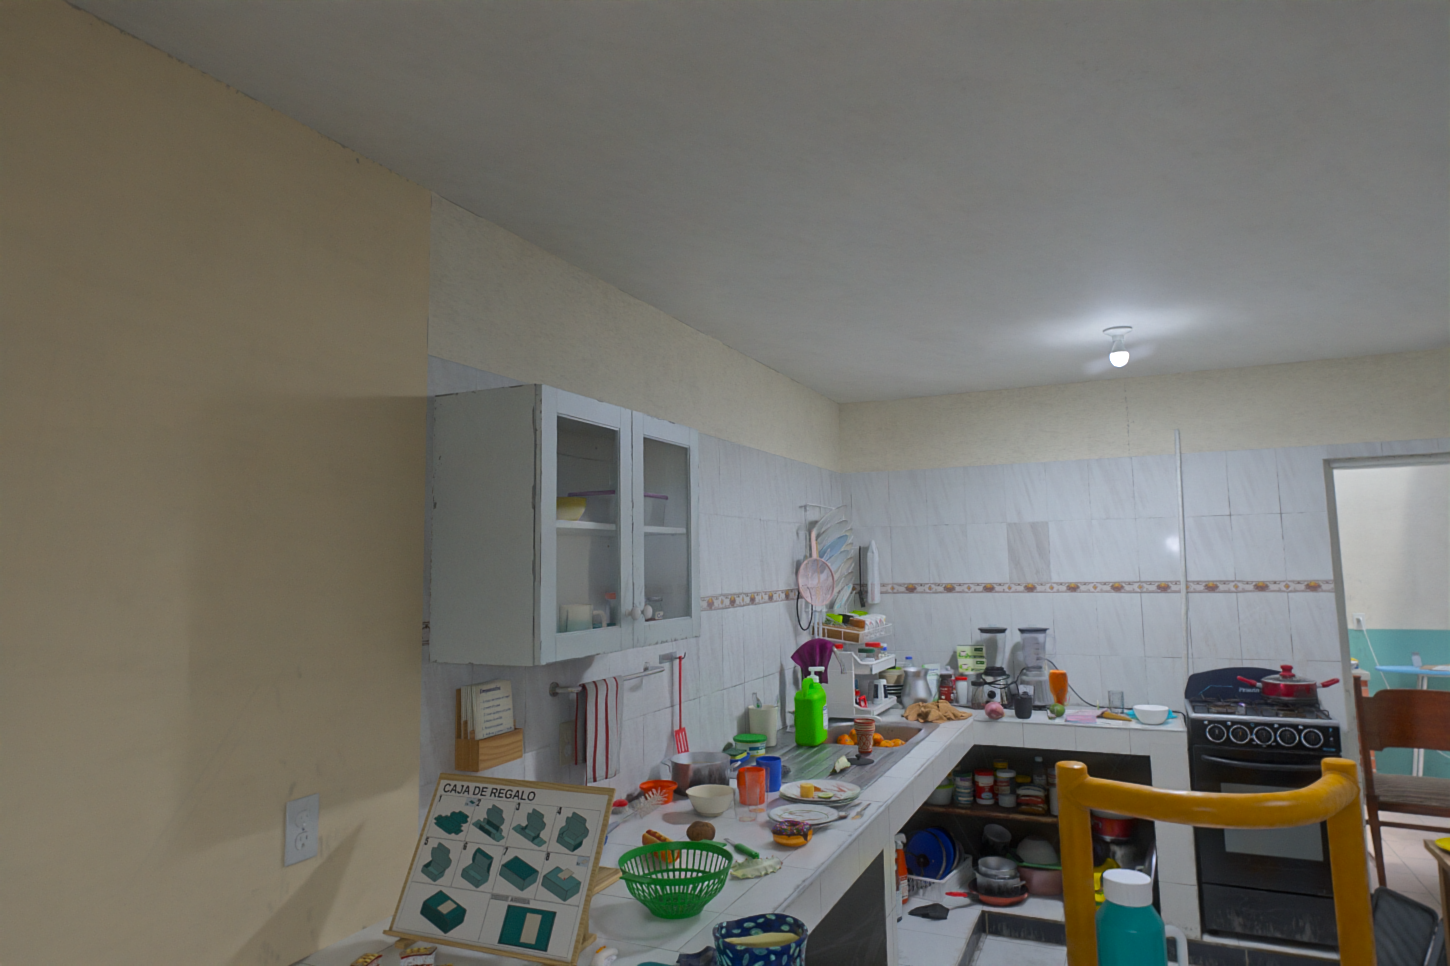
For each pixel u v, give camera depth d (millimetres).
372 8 1395
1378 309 3213
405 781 1887
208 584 1514
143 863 1388
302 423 1706
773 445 3968
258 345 1629
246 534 1584
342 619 1764
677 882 1735
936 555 4654
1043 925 3798
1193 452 4201
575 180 2027
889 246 2486
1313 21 1472
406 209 1992
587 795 1723
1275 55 1570
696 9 1411
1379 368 3929
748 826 2412
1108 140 1878
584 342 2620
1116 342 3413
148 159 1464
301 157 1742
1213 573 4121
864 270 2686
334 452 1771
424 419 2003
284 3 1379
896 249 2511
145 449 1430
